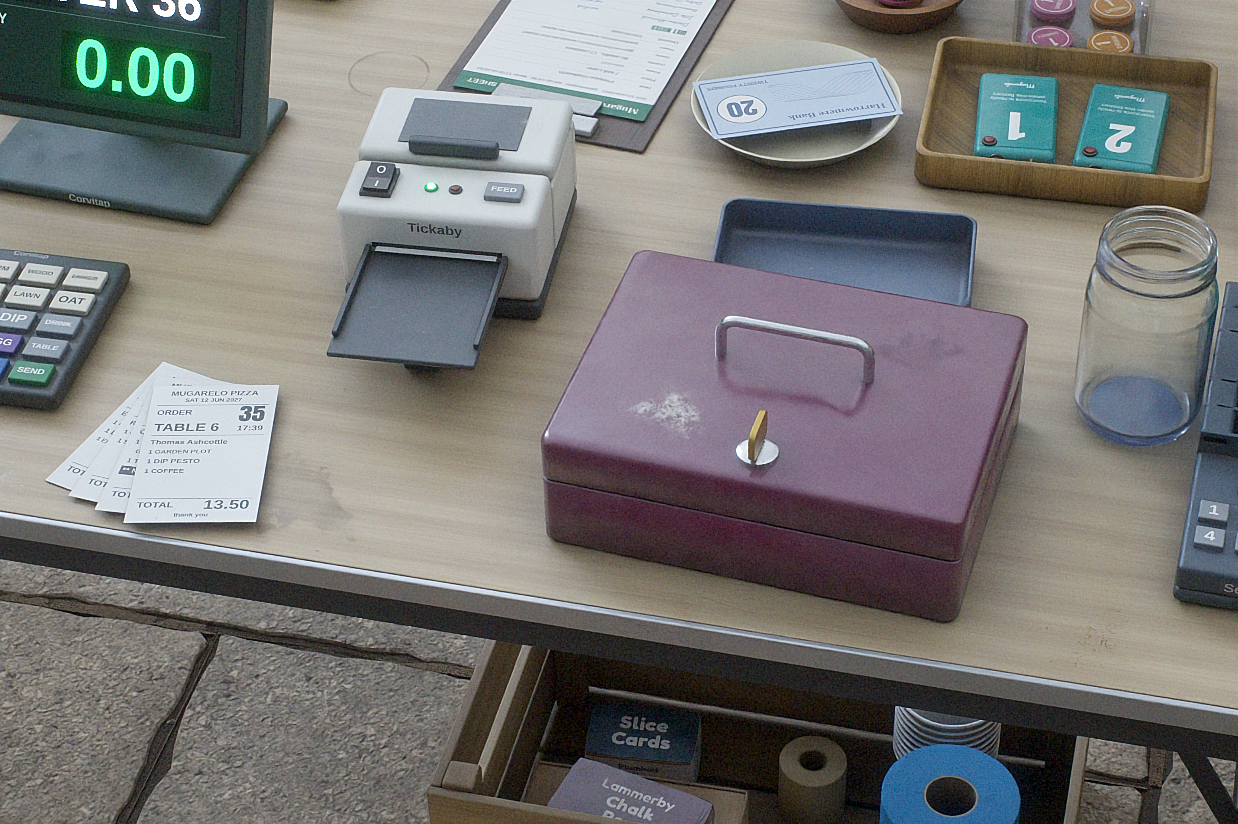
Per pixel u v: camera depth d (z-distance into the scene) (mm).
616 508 1519
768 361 1550
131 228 1797
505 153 1706
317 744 2436
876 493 1462
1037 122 1832
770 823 2338
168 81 1757
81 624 2561
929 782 2085
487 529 1565
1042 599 1510
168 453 1613
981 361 1545
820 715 2408
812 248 1757
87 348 1686
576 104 1880
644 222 1788
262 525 1572
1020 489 1580
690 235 1776
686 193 1812
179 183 1814
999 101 1852
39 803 2392
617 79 1910
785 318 1580
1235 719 1445
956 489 1463
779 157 1834
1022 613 1502
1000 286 1727
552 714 2442
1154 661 1472
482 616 1553
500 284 1658
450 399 1655
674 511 1505
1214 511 1513
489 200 1674
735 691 2414
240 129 1754
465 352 1611
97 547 1582
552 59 1931
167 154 1840
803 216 1757
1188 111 1862
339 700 2477
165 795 2394
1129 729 1483
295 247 1776
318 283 1746
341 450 1621
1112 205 1787
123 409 1654
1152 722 1475
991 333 1565
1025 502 1571
